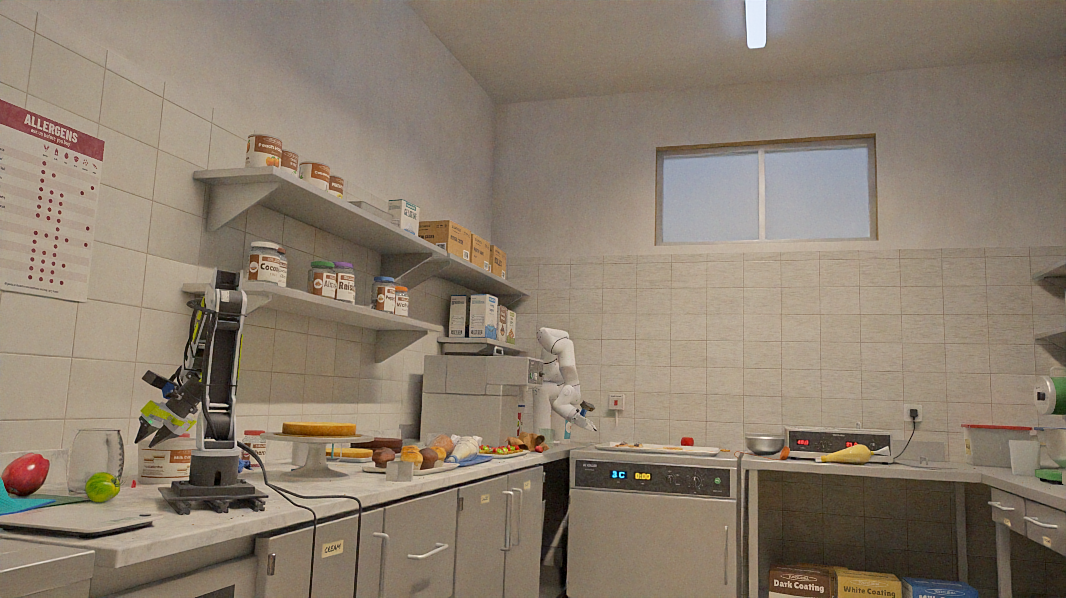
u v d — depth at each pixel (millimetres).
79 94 1887
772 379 4123
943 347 3898
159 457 1856
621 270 4453
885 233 4055
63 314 1841
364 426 3225
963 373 3855
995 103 3983
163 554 1199
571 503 3621
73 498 1556
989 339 3841
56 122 1820
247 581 1440
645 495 3524
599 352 4425
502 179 4759
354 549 1769
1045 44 3802
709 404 4202
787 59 4069
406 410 3605
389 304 2934
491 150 4747
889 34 3759
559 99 4719
